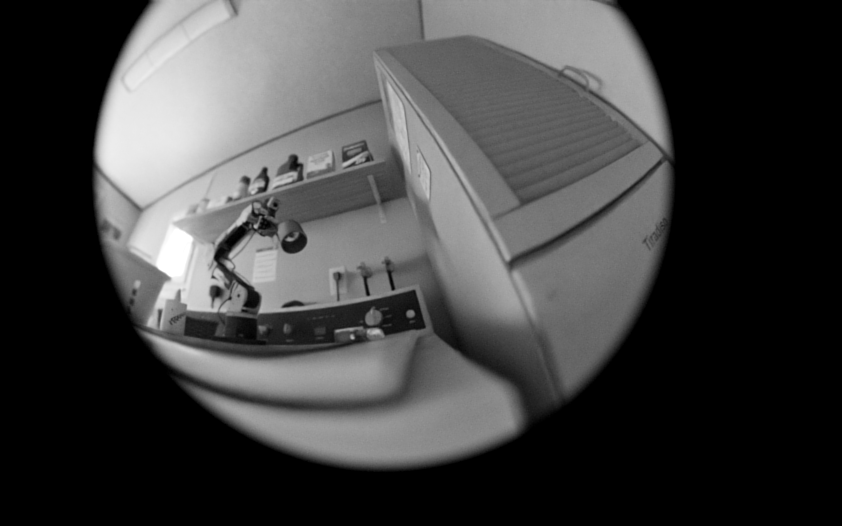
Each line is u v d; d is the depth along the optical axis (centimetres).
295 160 100.4
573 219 16.8
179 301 20.4
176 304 19.0
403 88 44.1
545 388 8.9
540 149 25.2
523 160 23.9
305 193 83.1
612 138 23.8
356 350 13.1
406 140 56.5
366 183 86.4
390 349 10.4
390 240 85.1
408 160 63.1
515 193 21.0
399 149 81.5
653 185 14.9
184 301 72.0
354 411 5.5
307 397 5.8
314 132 158.0
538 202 19.4
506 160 25.2
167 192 152.6
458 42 70.6
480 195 21.7
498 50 58.0
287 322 54.8
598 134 25.2
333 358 9.1
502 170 23.8
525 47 54.3
